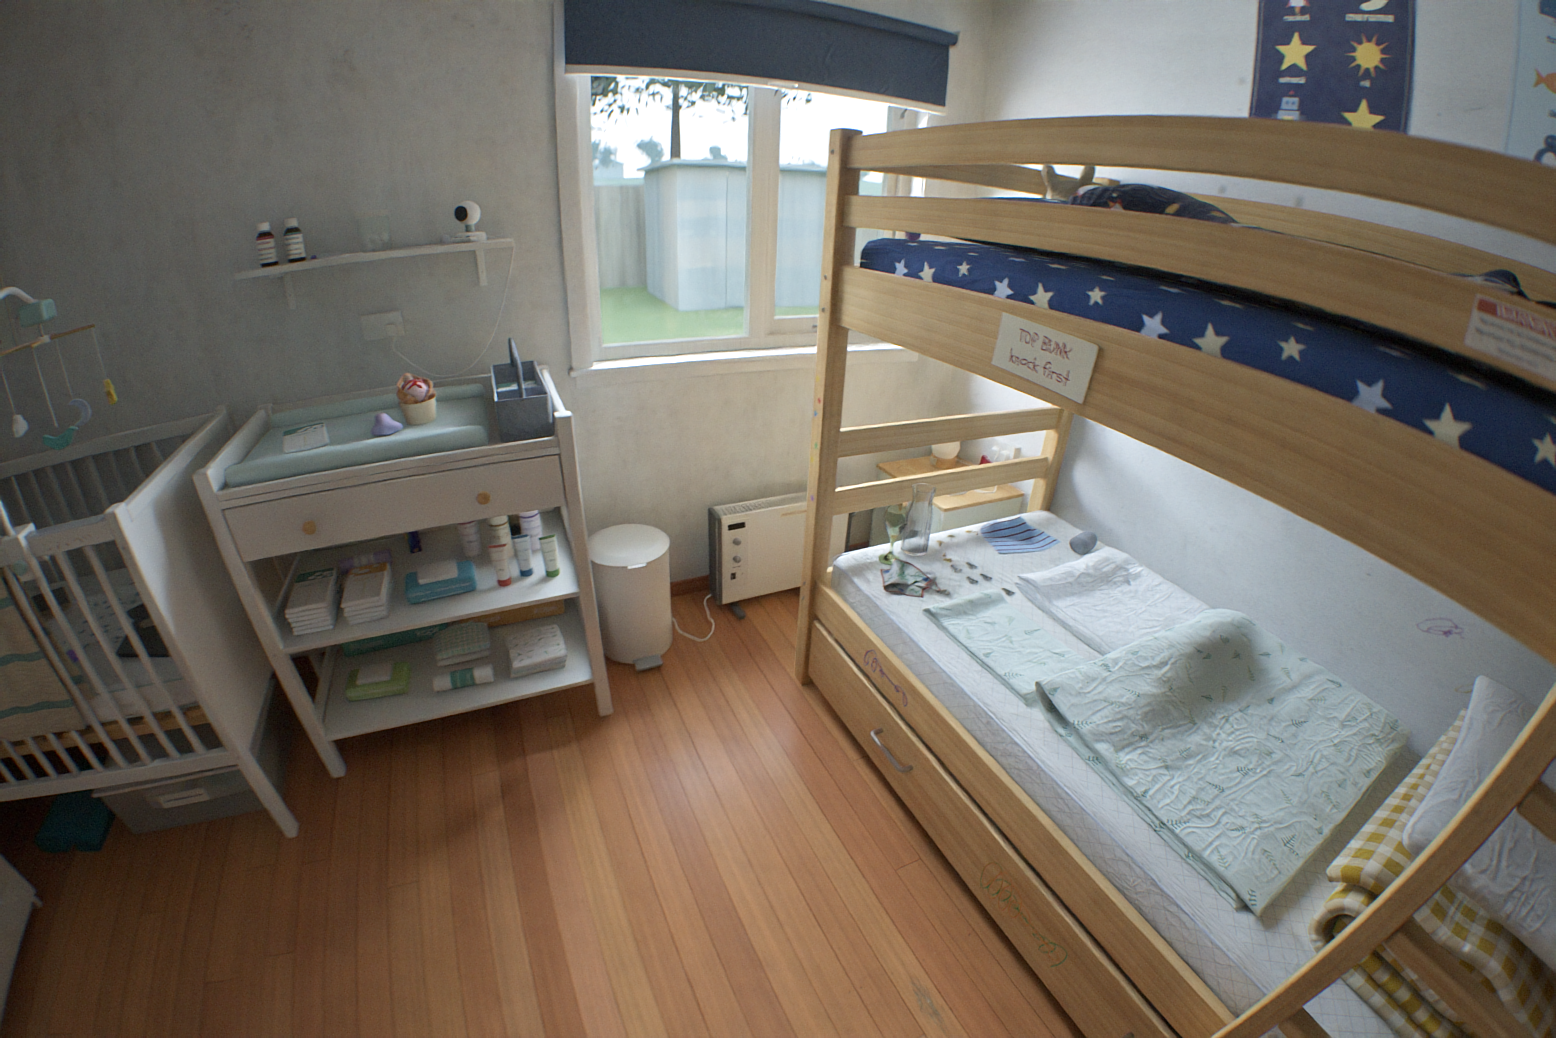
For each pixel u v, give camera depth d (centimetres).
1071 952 102.2
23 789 95.6
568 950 121.6
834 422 157.7
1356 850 71.2
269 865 128.0
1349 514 53.6
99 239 110.8
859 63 171.1
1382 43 81.9
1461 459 41.6
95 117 95.7
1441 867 41.4
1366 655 120.6
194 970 99.0
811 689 200.3
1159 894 86.4
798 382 223.4
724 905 133.9
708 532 224.8
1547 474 35.0
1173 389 71.4
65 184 99.2
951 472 186.7
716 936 127.0
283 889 123.2
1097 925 96.0
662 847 147.1
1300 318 59.0
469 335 170.0
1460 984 37.3
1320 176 47.7
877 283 125.5
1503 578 38.8
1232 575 154.6
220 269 131.1
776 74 164.0
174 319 130.5
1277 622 143.3
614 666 206.8
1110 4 140.9
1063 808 105.6
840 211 131.1
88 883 107.9
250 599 124.5
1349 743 104.3
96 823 119.5
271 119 119.9
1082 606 151.0
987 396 234.2
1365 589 119.7
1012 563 174.8
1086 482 198.4
